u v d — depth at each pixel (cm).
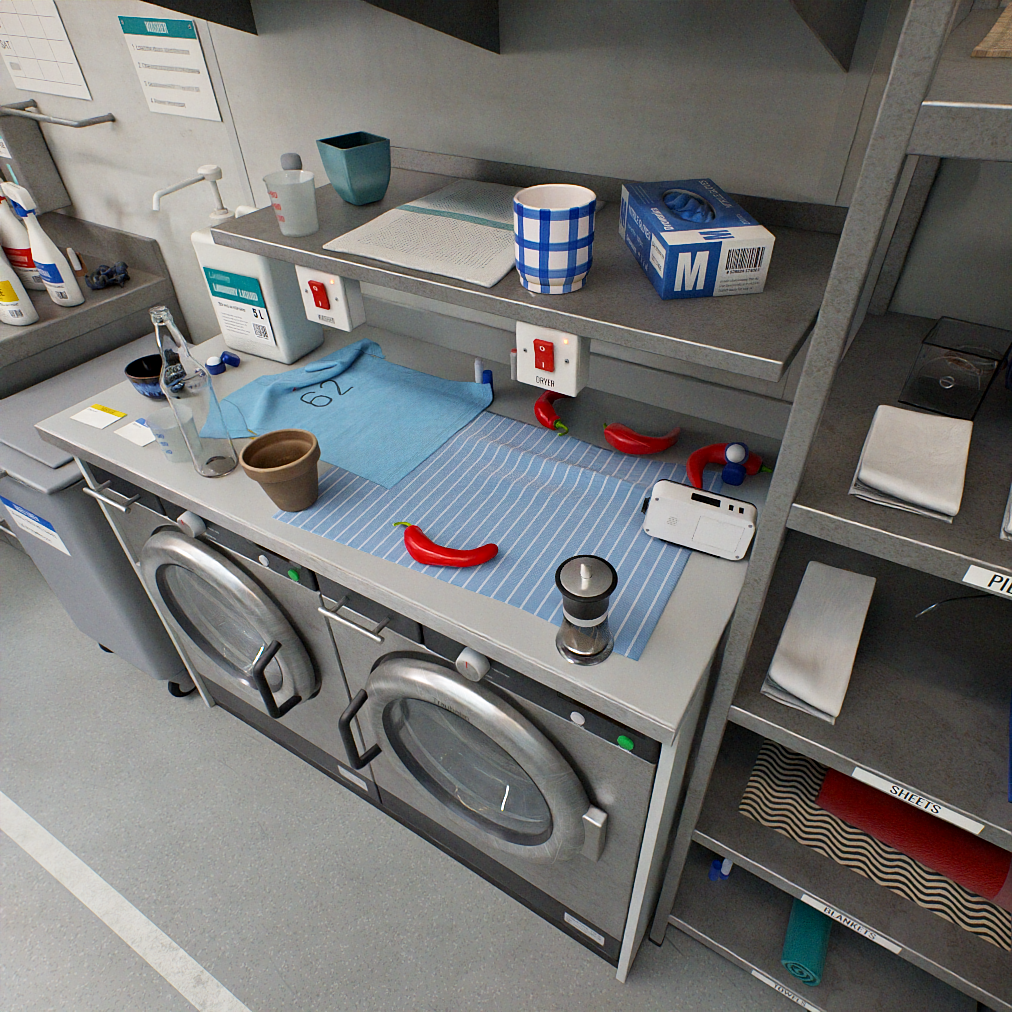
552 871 129.4
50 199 189.9
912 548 64.1
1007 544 63.0
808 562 109.4
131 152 169.7
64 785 175.0
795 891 106.2
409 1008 137.4
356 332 155.1
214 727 185.8
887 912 102.7
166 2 116.3
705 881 138.3
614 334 79.7
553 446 119.5
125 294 181.6
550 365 86.9
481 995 138.6
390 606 96.4
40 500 145.5
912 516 66.2
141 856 161.1
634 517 104.8
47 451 145.2
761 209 101.3
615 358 128.5
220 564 125.2
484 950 144.4
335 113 131.9
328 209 112.9
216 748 181.1
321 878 155.9
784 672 87.5
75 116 173.3
